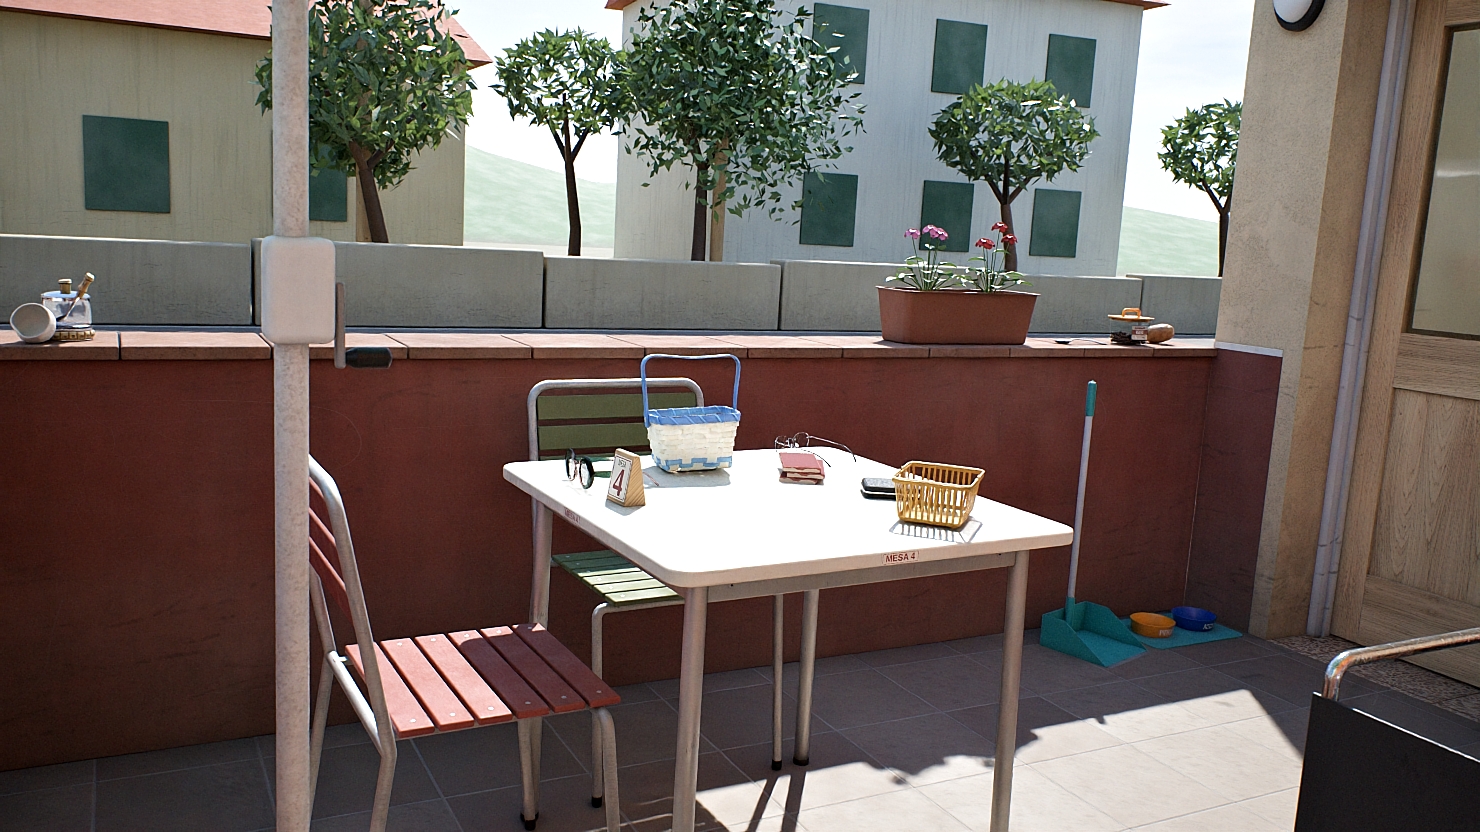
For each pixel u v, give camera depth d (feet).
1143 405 12.880
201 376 8.539
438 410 9.365
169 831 7.701
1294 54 12.249
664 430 7.643
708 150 53.195
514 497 9.770
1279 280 12.470
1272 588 12.635
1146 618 12.940
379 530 9.306
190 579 8.729
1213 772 9.416
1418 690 11.476
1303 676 11.680
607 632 10.362
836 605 11.440
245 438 8.744
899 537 6.460
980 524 6.854
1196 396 13.231
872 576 6.431
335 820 7.952
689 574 5.625
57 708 8.462
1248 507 12.867
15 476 8.108
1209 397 13.291
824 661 11.379
